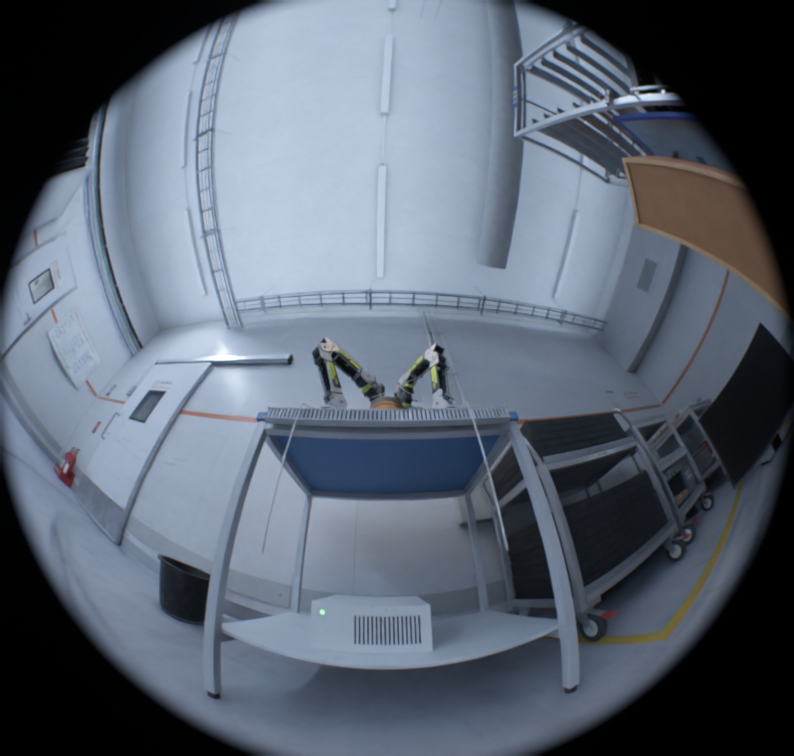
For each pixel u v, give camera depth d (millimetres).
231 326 2854
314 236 2487
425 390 2012
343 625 309
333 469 841
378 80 1026
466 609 734
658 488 533
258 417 632
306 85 955
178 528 845
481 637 292
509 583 744
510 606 644
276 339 2620
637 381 2295
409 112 1396
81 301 948
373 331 2791
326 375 917
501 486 1100
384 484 942
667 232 252
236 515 410
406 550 1022
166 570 371
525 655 290
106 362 1703
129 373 1991
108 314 1622
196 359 2157
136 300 2251
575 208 2008
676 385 1584
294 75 780
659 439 1163
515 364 2388
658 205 223
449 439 711
